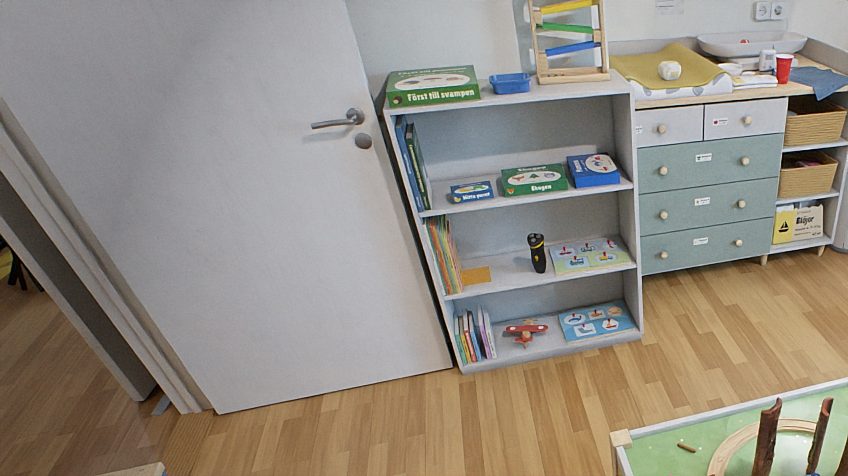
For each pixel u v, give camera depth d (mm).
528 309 2532
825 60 2772
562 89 1824
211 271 1827
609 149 2218
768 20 2907
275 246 1850
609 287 2605
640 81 2261
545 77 1858
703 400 2242
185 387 2077
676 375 2356
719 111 2394
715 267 3032
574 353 2460
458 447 2039
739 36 2860
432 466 1970
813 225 2997
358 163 1787
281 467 1956
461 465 1976
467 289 2116
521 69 1965
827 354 2472
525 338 2348
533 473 1953
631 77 2215
